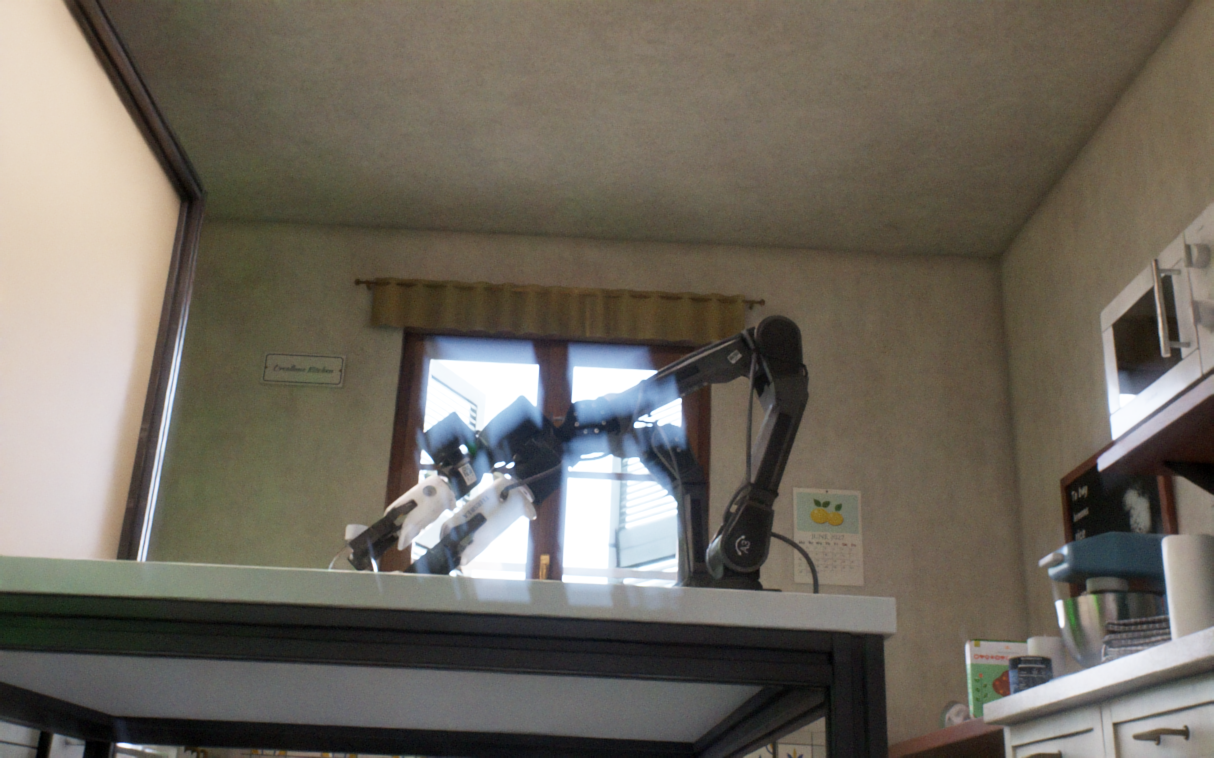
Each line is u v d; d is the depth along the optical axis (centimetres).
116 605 113.5
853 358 420.3
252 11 322.6
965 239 422.0
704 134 367.6
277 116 369.0
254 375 413.4
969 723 292.0
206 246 429.1
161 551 392.5
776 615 113.6
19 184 193.2
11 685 186.9
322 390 412.1
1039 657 274.0
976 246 426.4
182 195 267.4
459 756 229.6
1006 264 426.6
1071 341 366.5
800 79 339.7
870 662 113.3
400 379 419.9
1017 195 393.0
